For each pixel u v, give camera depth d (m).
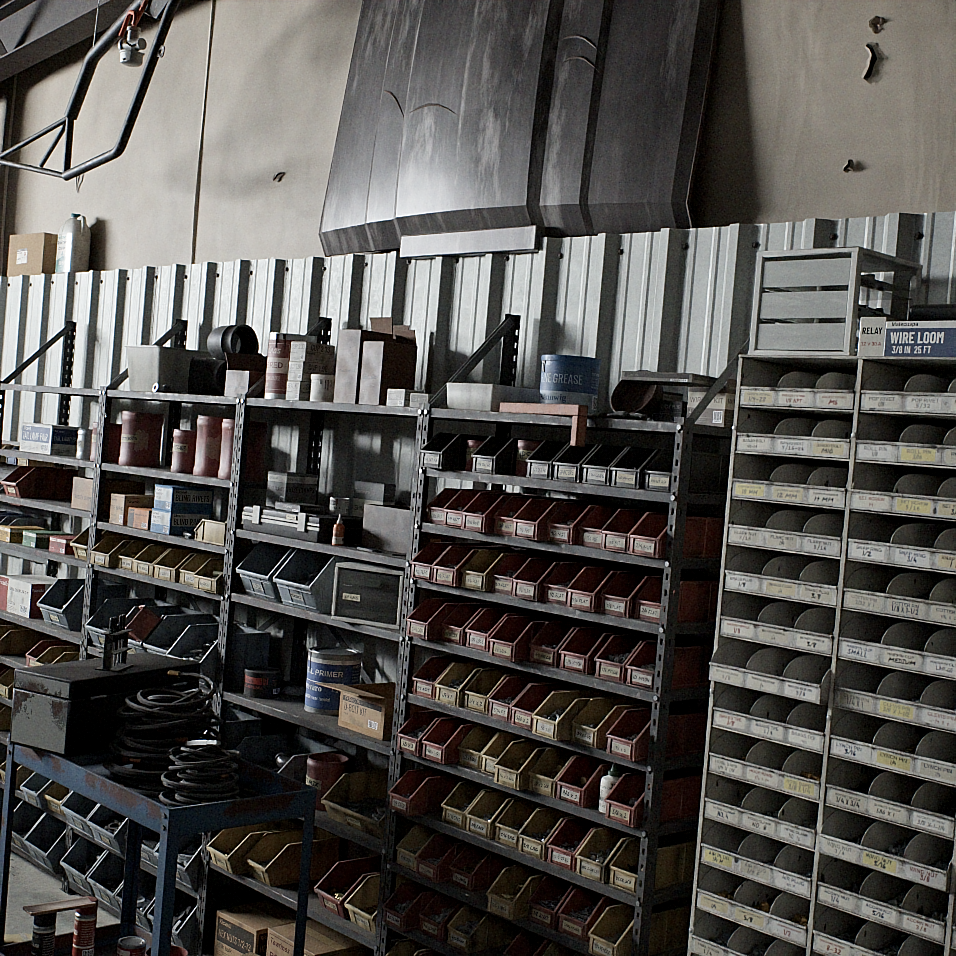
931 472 3.149
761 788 3.150
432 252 4.436
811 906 2.960
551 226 4.116
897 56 3.474
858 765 3.027
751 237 3.599
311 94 5.253
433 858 3.870
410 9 4.662
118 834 4.905
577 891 3.510
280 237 5.370
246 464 4.646
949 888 2.743
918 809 2.790
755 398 3.121
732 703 3.213
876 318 2.936
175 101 5.972
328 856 4.494
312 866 4.455
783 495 3.056
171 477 4.862
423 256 4.471
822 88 3.627
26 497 5.778
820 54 3.634
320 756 4.378
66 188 6.652
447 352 4.426
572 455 3.594
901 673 2.935
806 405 3.024
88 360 6.090
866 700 2.888
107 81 6.407
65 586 5.629
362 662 4.621
